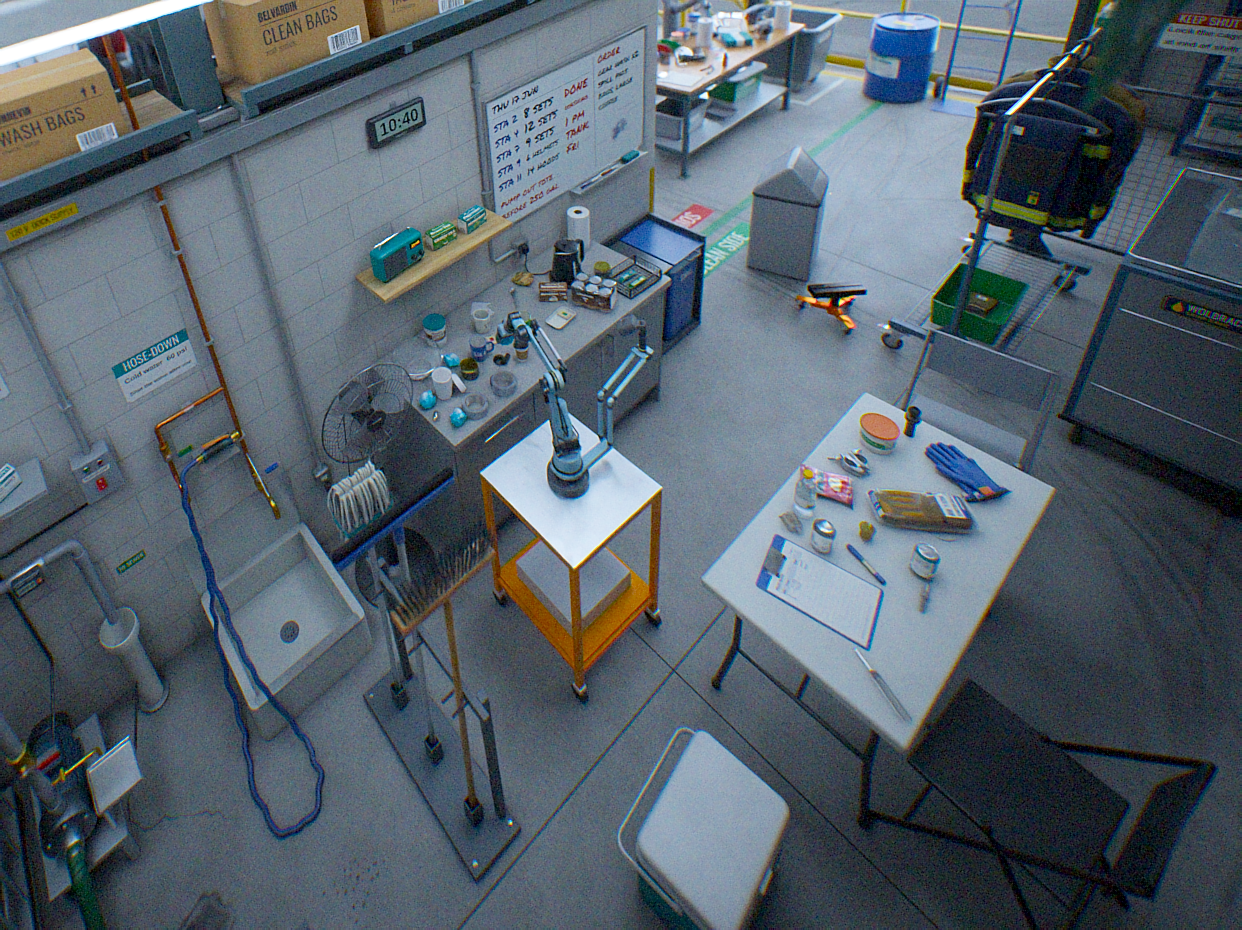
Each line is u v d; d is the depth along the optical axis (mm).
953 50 6084
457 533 3186
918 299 4268
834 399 3743
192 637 3158
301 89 2664
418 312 3426
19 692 2705
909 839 2253
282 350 2990
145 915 2390
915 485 2552
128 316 2524
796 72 6787
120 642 2859
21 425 2405
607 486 2602
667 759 2530
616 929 2185
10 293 2217
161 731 2874
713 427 3712
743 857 2037
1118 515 3005
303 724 2813
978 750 2098
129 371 2586
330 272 3023
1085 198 3587
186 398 2771
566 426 2523
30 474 2399
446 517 3228
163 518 2873
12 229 2150
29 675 2710
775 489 3356
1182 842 2152
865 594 2261
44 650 2690
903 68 6227
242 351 2867
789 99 6792
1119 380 3032
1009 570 2262
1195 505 2990
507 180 3516
